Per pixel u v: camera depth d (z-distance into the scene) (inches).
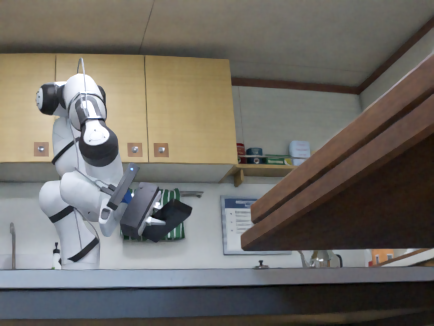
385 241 30.59
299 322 71.75
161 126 115.22
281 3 102.40
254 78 132.79
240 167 122.89
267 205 27.87
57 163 76.64
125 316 32.76
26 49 117.44
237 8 104.44
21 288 32.06
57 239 121.81
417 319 66.41
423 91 15.13
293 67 127.18
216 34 113.75
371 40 114.09
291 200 24.99
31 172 117.11
